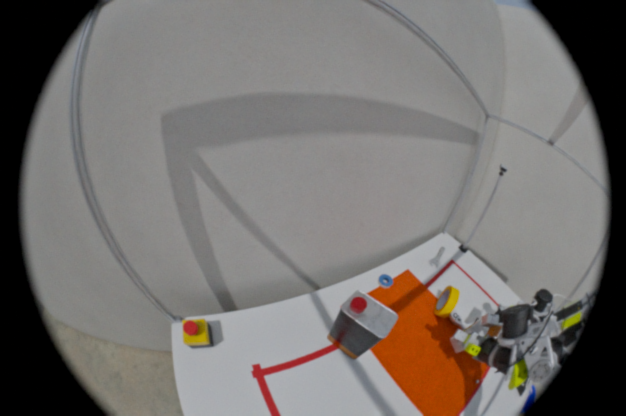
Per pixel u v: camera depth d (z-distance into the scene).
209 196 0.306
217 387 0.204
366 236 0.583
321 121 0.322
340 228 0.504
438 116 0.440
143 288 0.226
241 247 0.399
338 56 0.258
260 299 0.542
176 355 0.234
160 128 0.202
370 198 0.491
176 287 0.373
